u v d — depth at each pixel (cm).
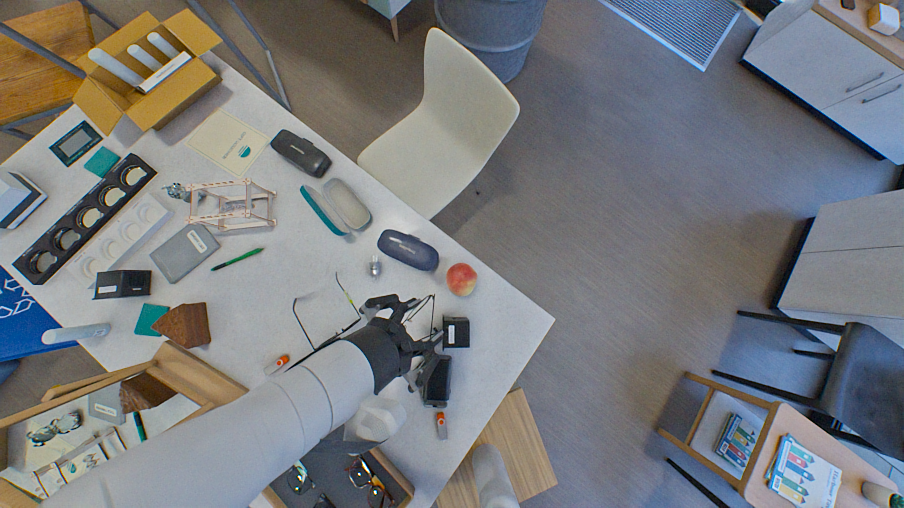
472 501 73.8
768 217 160.5
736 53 183.7
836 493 93.0
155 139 70.8
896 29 132.1
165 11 163.4
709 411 121.2
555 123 163.8
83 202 64.7
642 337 142.3
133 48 64.8
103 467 12.1
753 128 172.4
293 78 159.4
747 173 165.5
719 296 149.1
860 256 123.1
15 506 30.9
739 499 129.6
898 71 137.4
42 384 121.4
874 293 111.1
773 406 100.4
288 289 65.6
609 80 172.4
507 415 78.6
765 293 151.1
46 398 42.0
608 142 163.5
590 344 140.0
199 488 13.5
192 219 57.5
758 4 189.5
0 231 64.0
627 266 149.3
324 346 27.3
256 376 61.5
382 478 58.4
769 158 168.7
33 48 83.4
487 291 68.4
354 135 154.6
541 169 157.3
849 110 160.6
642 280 148.3
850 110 160.3
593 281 146.5
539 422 131.4
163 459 13.3
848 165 171.6
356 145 153.5
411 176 104.6
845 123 166.2
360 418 24.8
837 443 97.5
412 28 171.1
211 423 15.9
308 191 65.5
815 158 171.0
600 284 146.4
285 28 165.8
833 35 142.2
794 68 162.0
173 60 66.8
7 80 99.9
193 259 64.6
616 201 156.4
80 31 105.7
